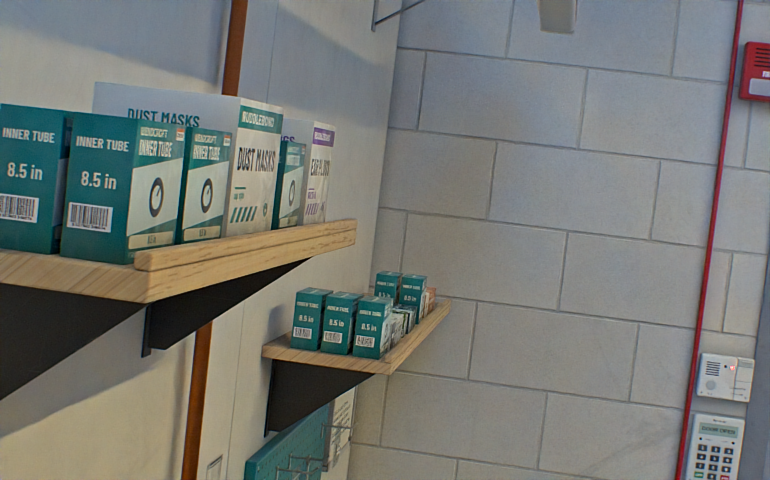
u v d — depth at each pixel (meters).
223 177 0.962
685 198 2.943
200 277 0.855
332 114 2.338
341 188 2.528
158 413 1.499
